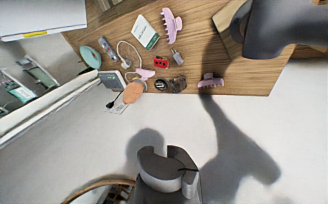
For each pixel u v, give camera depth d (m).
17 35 0.826
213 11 0.260
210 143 0.296
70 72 1.705
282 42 0.144
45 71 1.307
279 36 0.140
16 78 1.197
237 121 0.328
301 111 0.293
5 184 0.362
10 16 0.728
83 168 0.337
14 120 1.112
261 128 0.289
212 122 0.351
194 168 0.100
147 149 0.154
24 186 0.336
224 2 0.241
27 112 1.200
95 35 0.461
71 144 0.446
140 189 0.085
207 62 0.358
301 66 0.453
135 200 0.079
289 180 0.193
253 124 0.305
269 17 0.141
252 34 0.170
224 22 0.257
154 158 0.121
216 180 0.227
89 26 1.335
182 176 0.090
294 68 0.455
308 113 0.283
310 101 0.309
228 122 0.334
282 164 0.215
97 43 0.490
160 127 0.394
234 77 0.357
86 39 0.499
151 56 0.428
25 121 1.192
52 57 1.485
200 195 0.214
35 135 0.590
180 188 0.087
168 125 0.392
